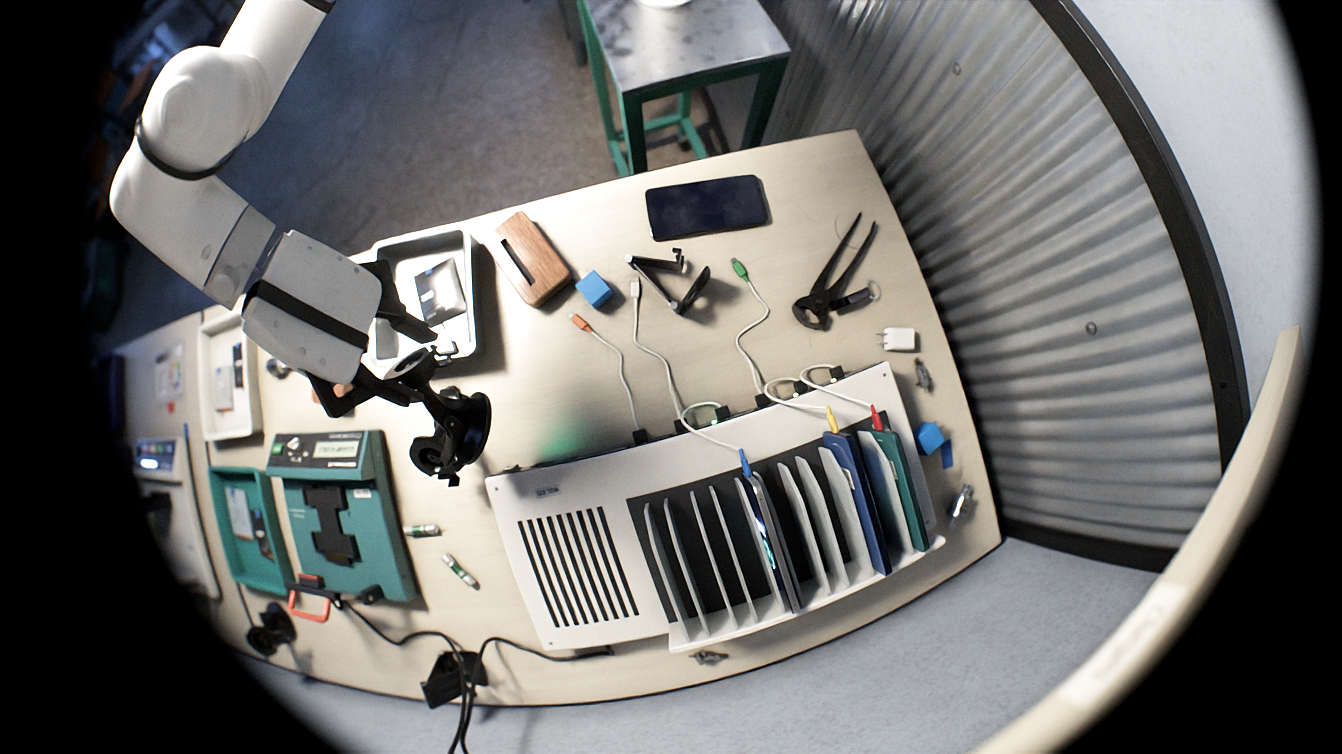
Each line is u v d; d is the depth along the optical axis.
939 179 0.547
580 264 0.543
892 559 0.346
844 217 0.591
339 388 0.427
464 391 0.472
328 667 0.265
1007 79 0.377
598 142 1.647
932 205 0.583
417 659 0.316
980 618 0.310
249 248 0.180
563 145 1.634
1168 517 0.197
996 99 0.404
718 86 1.510
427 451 0.365
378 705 0.252
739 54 0.658
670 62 0.642
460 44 1.823
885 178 0.683
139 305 1.111
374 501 0.374
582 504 0.394
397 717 0.239
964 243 0.524
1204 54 0.157
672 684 0.349
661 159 1.634
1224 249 0.174
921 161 0.582
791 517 0.399
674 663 0.363
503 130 1.647
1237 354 0.152
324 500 0.353
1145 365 0.258
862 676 0.301
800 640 0.380
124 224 0.098
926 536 0.332
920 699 0.227
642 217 0.571
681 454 0.421
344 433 0.398
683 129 1.528
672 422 0.481
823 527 0.395
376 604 0.340
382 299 0.300
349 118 1.643
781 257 0.563
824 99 0.807
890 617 0.400
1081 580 0.262
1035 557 0.362
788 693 0.311
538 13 1.912
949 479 0.463
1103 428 0.308
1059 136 0.334
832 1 0.665
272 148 1.563
